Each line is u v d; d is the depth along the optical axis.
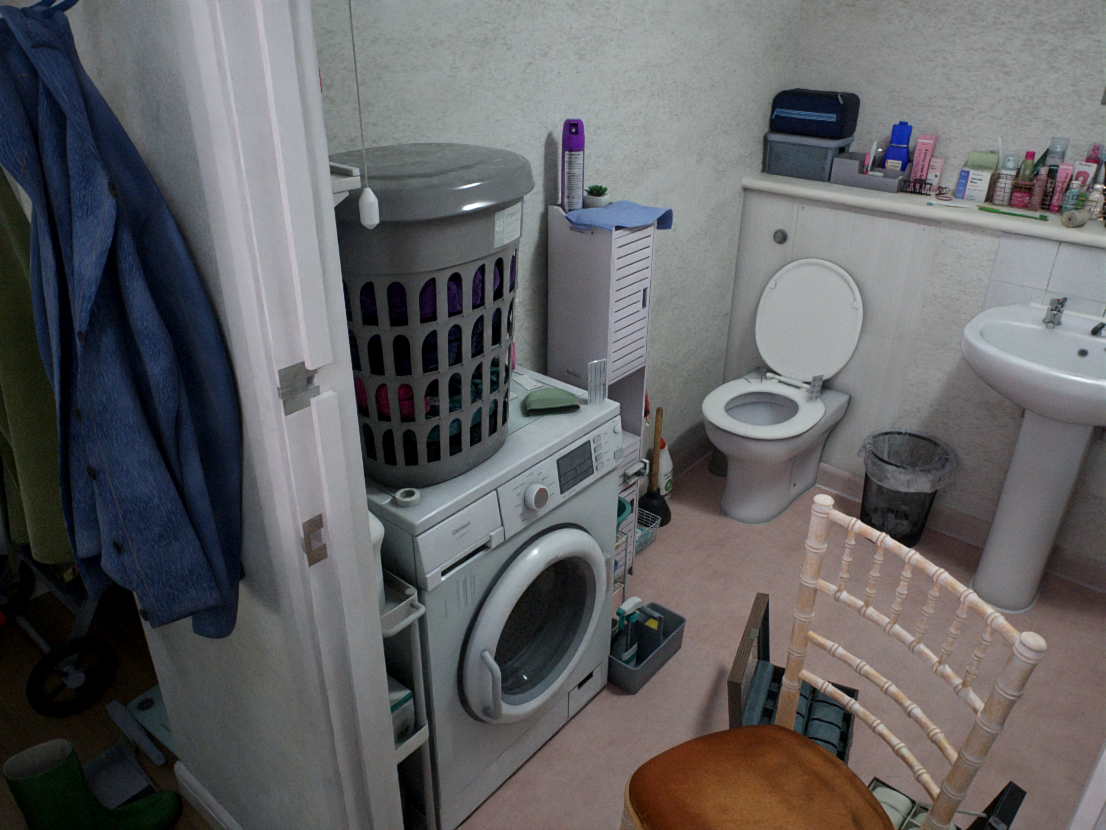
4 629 2.411
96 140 0.888
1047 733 2.101
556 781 1.969
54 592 2.240
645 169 2.407
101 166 0.865
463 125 1.825
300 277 0.944
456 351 1.429
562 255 2.119
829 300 2.809
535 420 1.761
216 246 0.932
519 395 1.861
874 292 2.733
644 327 2.243
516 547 1.671
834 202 2.695
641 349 2.263
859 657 2.331
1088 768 2.009
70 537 1.089
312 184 0.934
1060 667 2.301
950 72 2.603
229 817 1.775
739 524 2.889
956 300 2.575
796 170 2.852
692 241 2.738
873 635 2.408
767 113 2.864
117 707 2.082
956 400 2.683
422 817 1.774
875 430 2.900
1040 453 2.280
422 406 1.433
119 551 1.024
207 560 1.110
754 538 2.818
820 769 1.404
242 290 0.932
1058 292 2.381
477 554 1.583
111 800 1.913
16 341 1.211
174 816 1.858
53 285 0.924
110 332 0.951
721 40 2.507
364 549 1.177
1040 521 2.354
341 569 1.137
